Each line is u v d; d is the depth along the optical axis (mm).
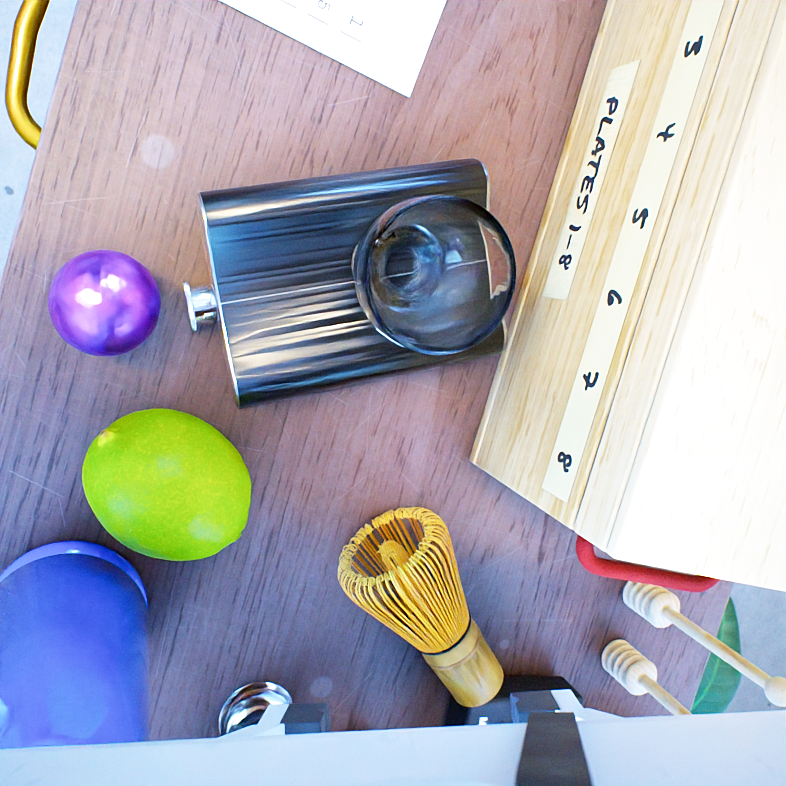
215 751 130
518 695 179
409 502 384
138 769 125
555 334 342
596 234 331
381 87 346
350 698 391
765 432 282
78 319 285
